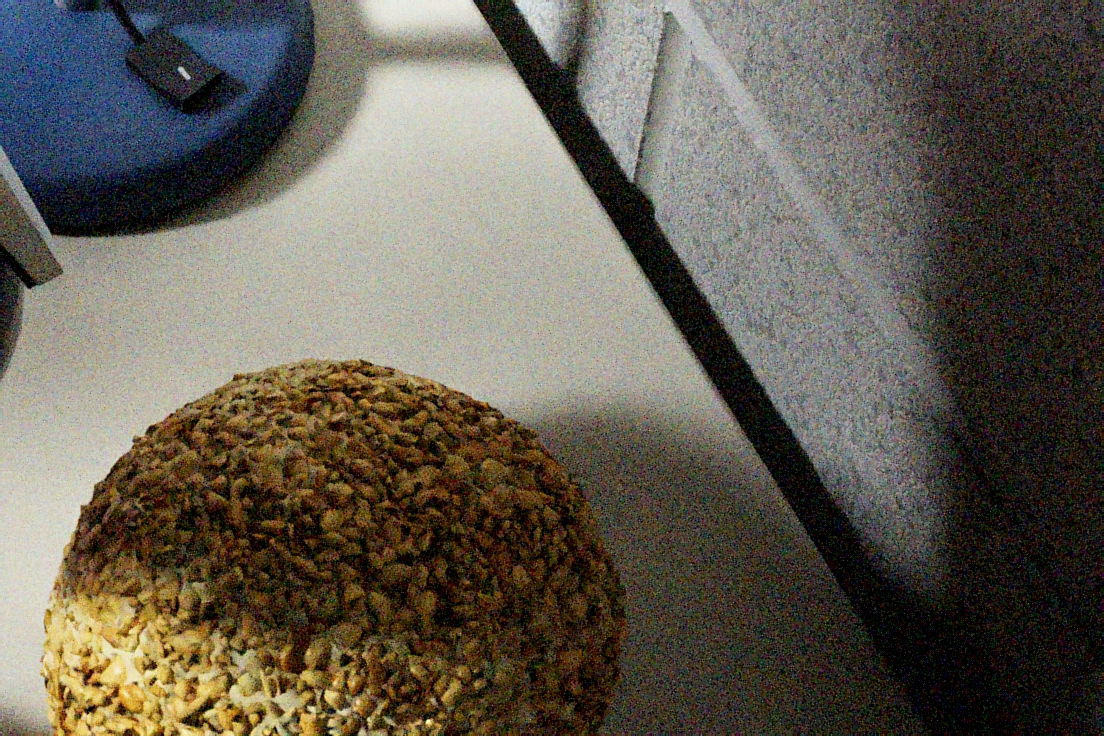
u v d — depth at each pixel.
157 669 0.501
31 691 0.579
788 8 0.573
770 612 0.602
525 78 0.732
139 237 0.650
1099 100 0.473
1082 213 0.491
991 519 0.565
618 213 0.702
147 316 0.637
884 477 0.607
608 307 0.647
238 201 0.658
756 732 0.585
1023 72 0.494
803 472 0.647
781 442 0.654
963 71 0.514
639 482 0.620
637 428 0.628
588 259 0.655
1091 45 0.469
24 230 0.476
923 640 0.615
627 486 0.619
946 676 0.610
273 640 0.495
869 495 0.617
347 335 0.638
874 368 0.593
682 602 0.602
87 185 0.640
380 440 0.516
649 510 0.615
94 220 0.645
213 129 0.650
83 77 0.653
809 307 0.614
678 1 0.631
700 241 0.659
